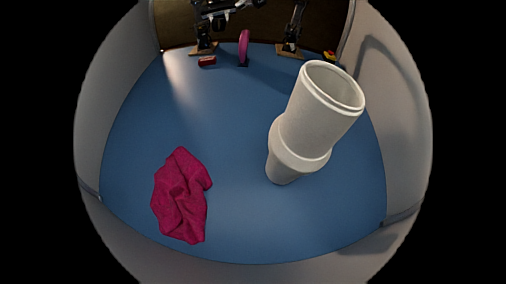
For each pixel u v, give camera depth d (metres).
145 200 0.315
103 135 0.359
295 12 0.475
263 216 0.330
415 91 0.140
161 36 2.161
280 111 0.486
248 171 0.385
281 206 0.344
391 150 0.358
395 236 0.091
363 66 0.496
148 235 0.260
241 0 0.254
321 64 0.148
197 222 0.290
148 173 0.357
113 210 0.256
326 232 0.304
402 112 0.273
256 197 0.353
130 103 0.495
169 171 0.362
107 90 0.332
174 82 0.549
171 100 0.495
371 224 0.292
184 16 1.829
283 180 0.320
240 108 0.483
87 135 0.209
